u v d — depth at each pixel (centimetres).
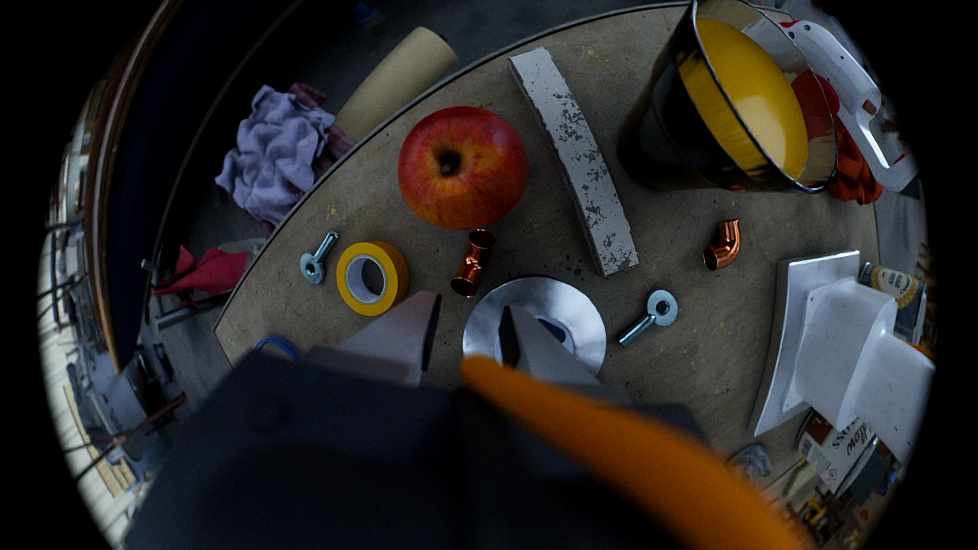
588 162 14.0
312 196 18.6
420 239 18.3
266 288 21.9
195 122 34.8
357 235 18.9
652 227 15.7
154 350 164.8
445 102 15.4
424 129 10.4
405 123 16.2
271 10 22.7
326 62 77.8
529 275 16.1
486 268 17.2
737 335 16.4
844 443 8.2
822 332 10.8
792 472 64.8
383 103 37.5
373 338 6.7
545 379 6.7
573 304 13.2
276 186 29.6
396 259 17.7
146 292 72.9
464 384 20.9
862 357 5.9
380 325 7.4
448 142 10.5
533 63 12.6
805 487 100.5
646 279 16.7
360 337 6.6
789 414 15.3
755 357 16.5
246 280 22.2
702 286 16.1
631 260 15.1
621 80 13.2
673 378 18.2
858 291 8.0
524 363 7.5
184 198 96.8
